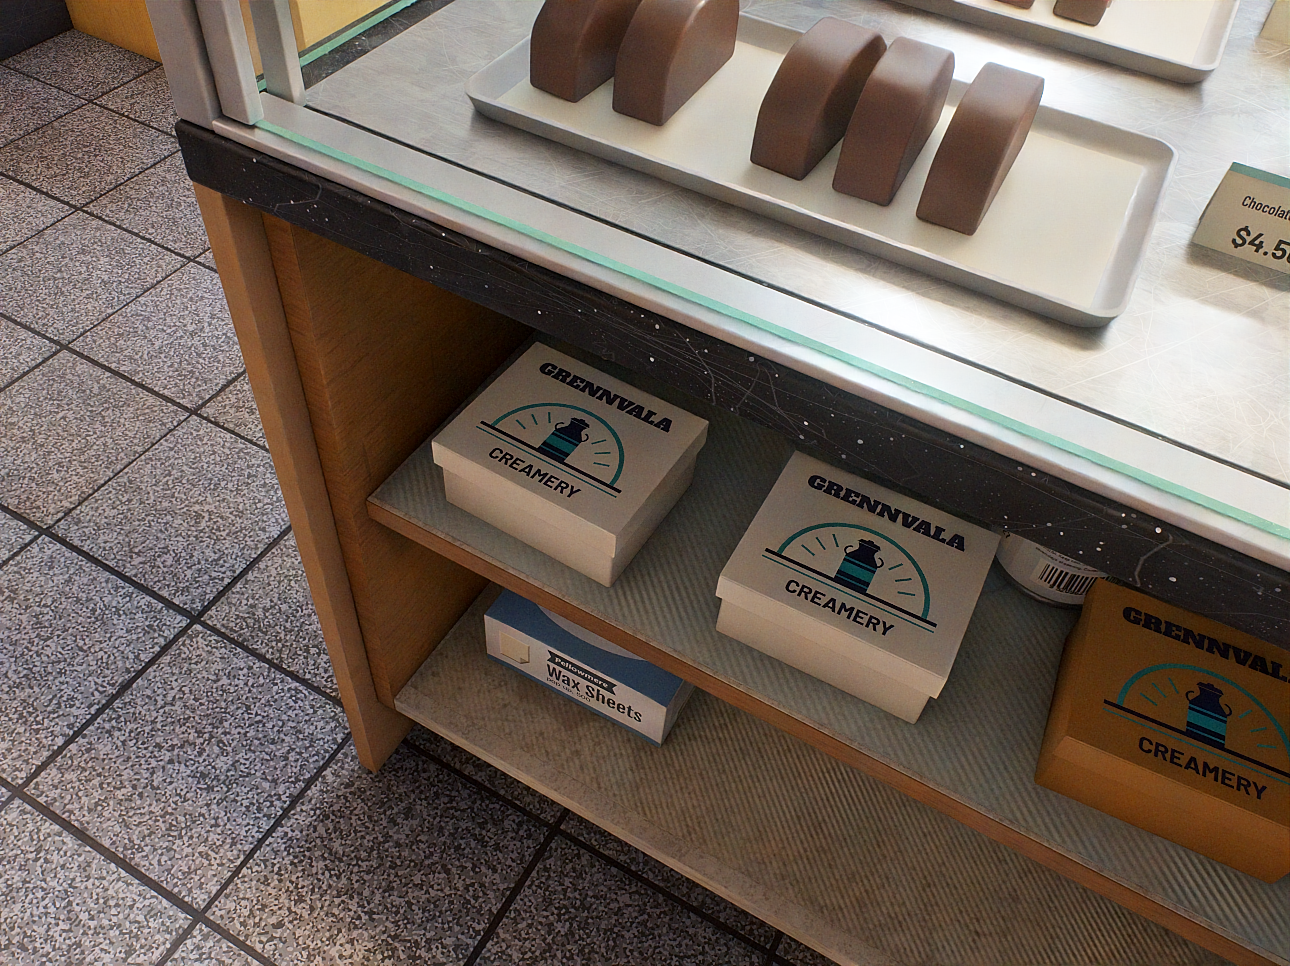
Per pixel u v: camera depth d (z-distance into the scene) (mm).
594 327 409
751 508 683
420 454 694
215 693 958
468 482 641
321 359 565
